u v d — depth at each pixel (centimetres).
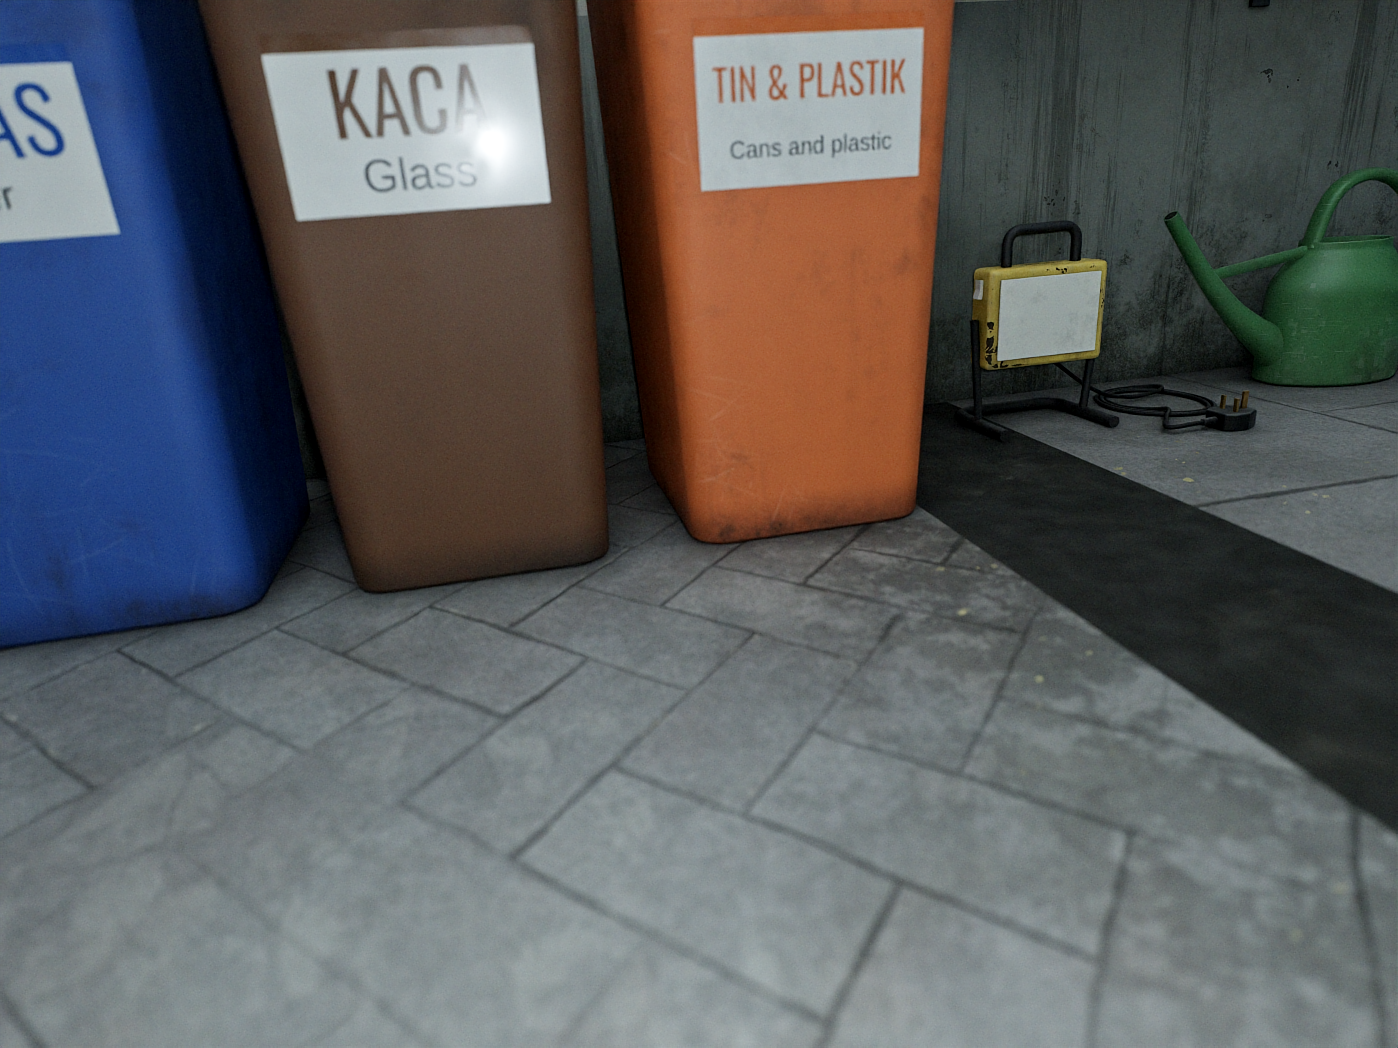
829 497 91.1
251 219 94.8
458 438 80.8
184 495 77.5
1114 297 141.6
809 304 83.4
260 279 96.0
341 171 71.1
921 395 90.3
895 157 80.1
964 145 128.7
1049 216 134.9
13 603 77.7
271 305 99.6
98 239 69.3
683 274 80.5
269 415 94.0
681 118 75.3
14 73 64.4
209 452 77.6
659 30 73.0
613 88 91.2
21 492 74.6
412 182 72.5
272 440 94.2
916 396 89.6
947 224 131.9
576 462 84.1
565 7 71.2
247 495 83.3
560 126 73.6
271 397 95.6
